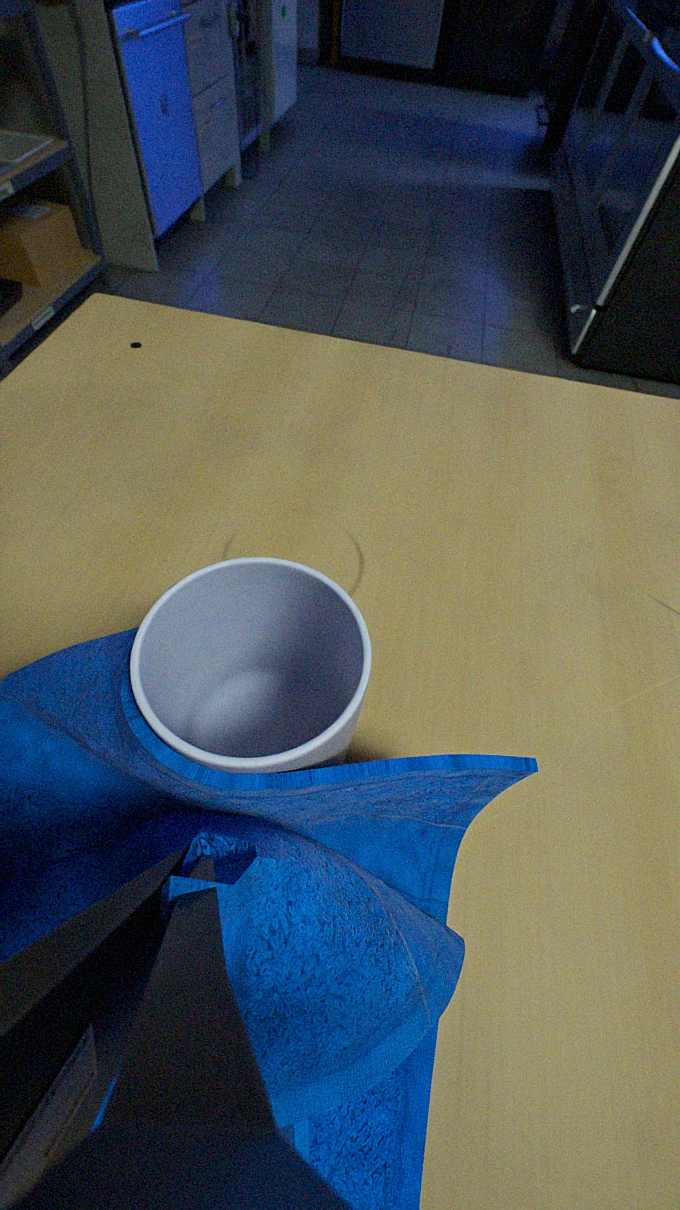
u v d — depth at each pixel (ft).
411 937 0.424
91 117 6.033
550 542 0.977
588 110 9.595
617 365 6.580
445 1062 0.534
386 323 7.055
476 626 0.852
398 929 0.415
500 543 0.966
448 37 16.182
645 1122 0.521
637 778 0.725
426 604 0.870
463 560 0.934
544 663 0.821
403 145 11.758
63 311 6.561
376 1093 0.496
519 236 9.213
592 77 9.126
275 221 8.734
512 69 14.738
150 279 7.226
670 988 0.587
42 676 0.563
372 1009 0.357
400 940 0.406
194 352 1.251
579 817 0.687
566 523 1.011
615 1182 0.495
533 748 0.738
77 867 0.571
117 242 7.138
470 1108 0.516
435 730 0.741
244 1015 0.313
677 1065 0.548
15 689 0.593
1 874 0.566
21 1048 0.182
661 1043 0.558
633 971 0.593
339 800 0.509
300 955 0.326
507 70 14.773
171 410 1.115
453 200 9.991
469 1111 0.514
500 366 6.651
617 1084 0.535
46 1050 0.195
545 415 1.217
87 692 0.507
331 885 0.376
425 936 0.451
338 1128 0.478
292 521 0.955
